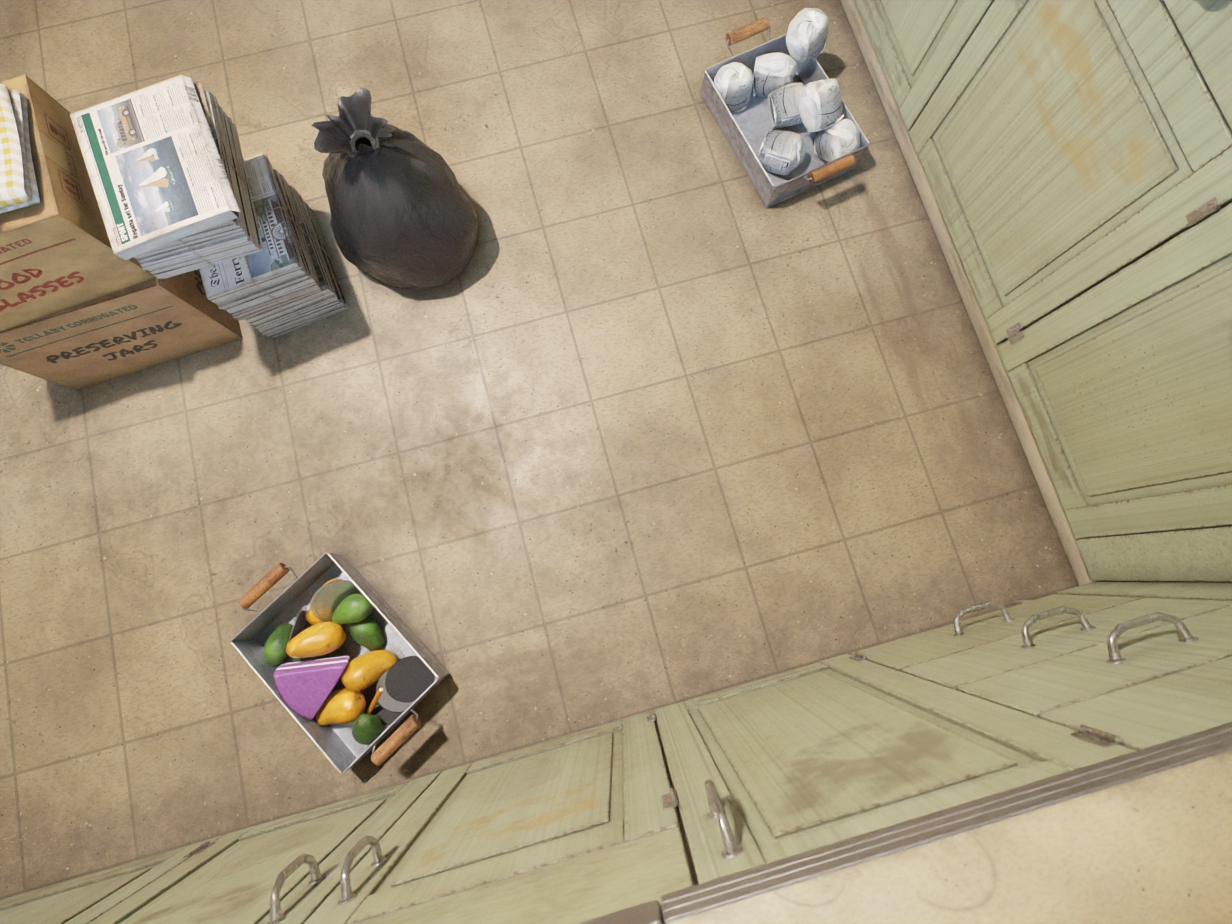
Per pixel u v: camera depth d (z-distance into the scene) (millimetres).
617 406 1469
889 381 1476
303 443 1458
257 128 1615
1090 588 1216
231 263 1297
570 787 891
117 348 1384
